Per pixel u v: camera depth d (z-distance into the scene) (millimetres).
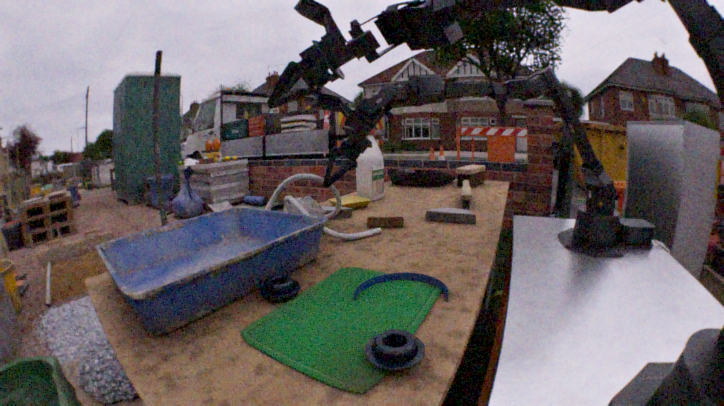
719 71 52
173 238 412
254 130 6092
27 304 703
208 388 165
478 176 1067
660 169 778
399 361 193
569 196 994
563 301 343
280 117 5953
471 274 357
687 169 591
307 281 363
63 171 7354
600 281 367
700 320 152
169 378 164
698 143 550
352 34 348
